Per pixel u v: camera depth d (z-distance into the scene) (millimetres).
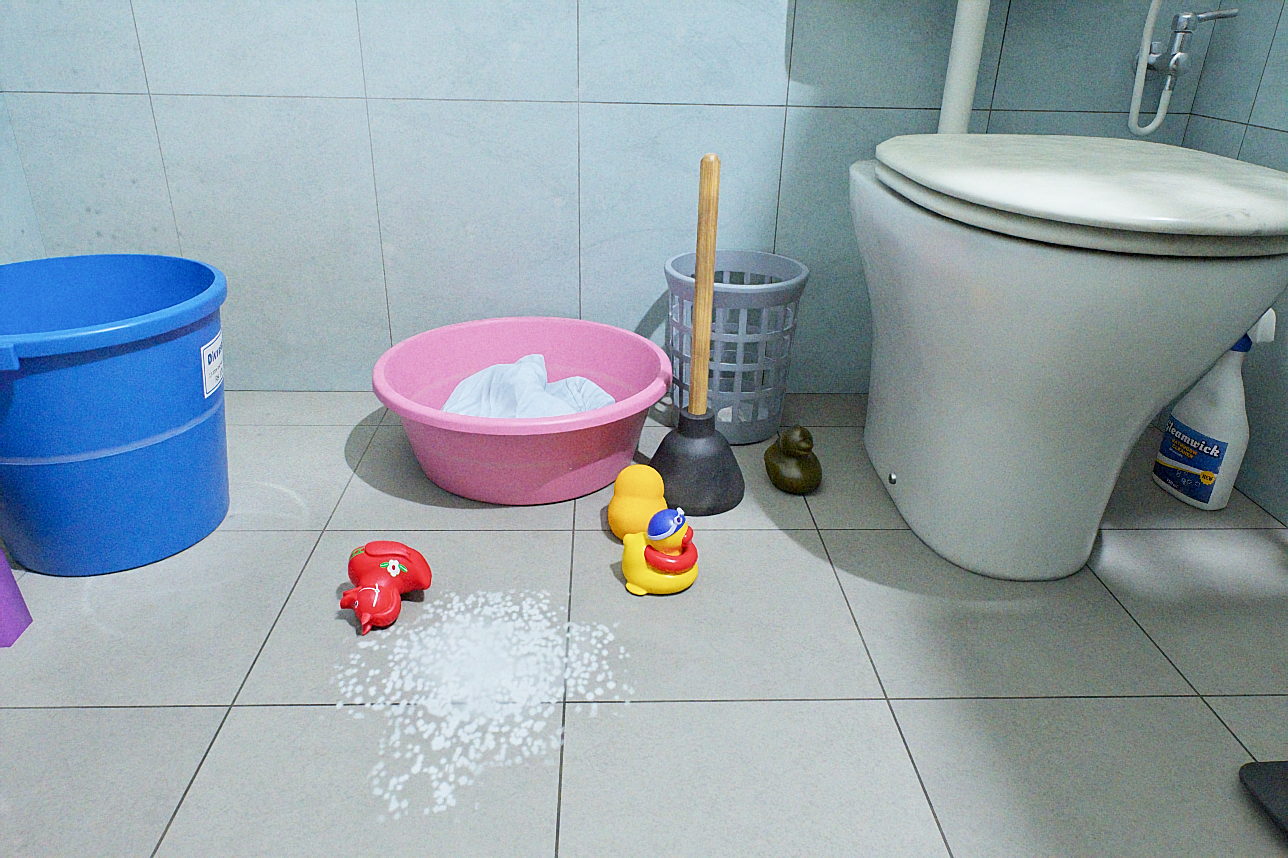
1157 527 1132
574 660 880
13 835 684
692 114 1301
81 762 750
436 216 1350
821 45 1267
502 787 736
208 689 832
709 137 1316
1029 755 780
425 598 966
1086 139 1023
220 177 1314
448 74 1265
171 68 1249
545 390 1246
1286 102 1142
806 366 1479
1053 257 760
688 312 1379
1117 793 744
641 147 1318
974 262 820
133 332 880
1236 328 786
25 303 1069
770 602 972
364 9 1226
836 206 1367
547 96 1283
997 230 781
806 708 826
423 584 940
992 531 994
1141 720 821
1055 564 1004
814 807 724
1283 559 1071
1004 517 980
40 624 912
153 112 1272
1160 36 1279
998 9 1256
